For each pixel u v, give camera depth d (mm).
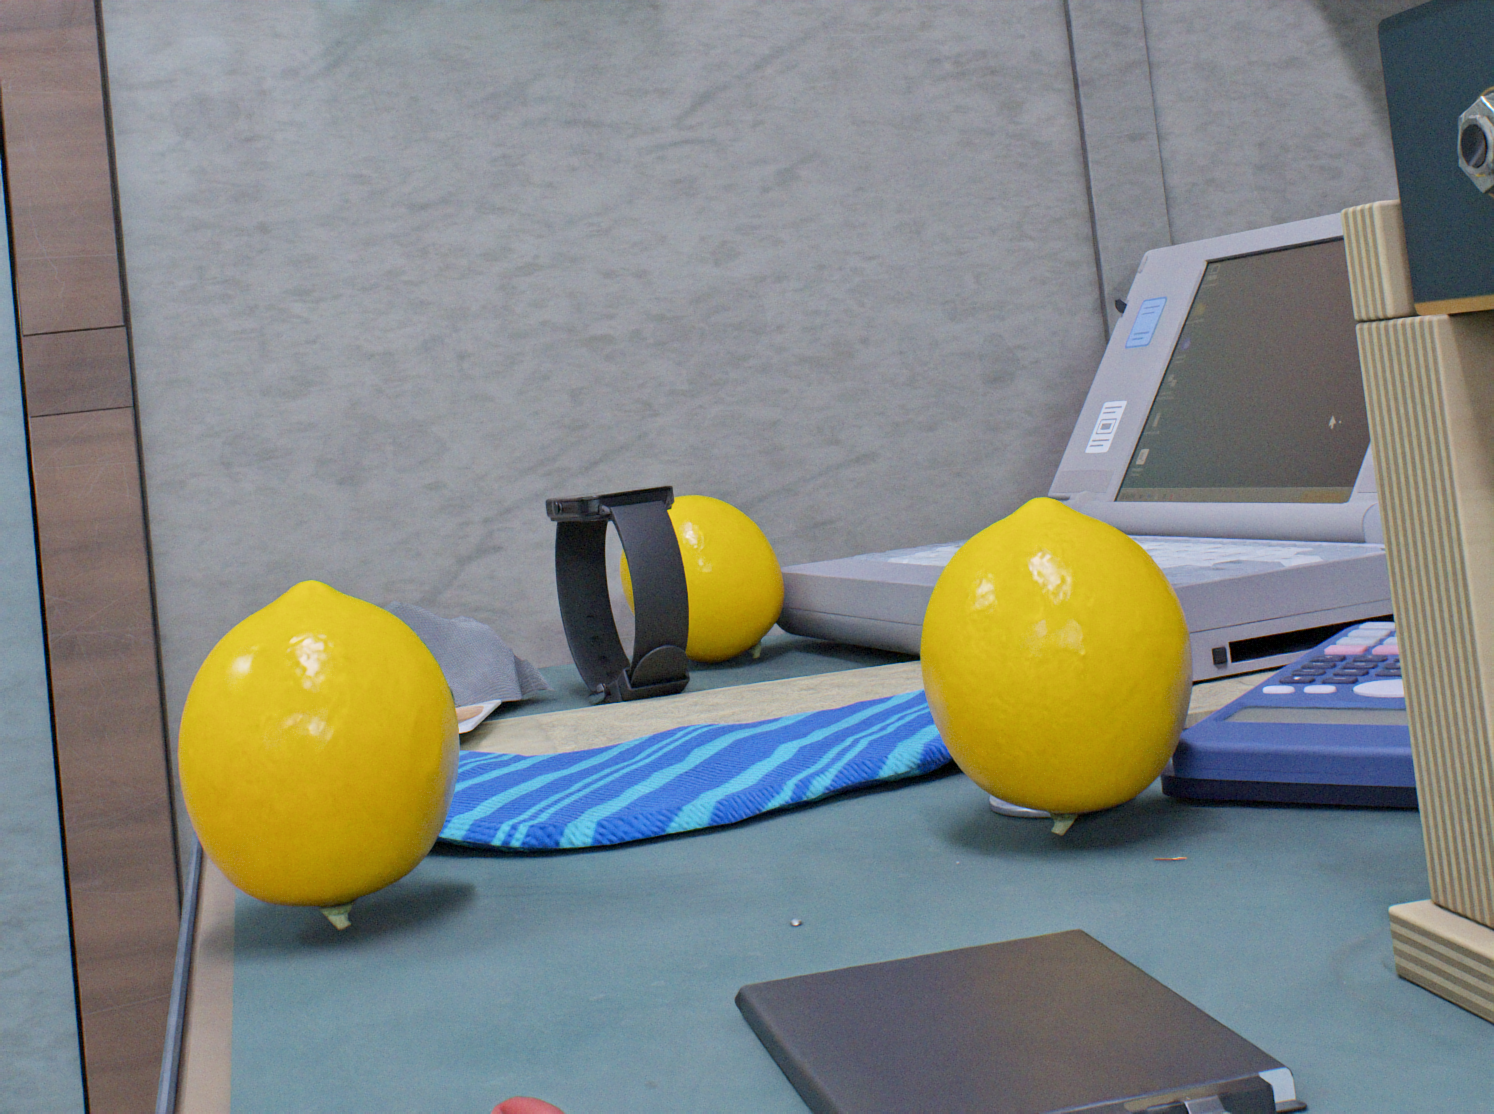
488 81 992
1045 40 1059
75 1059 908
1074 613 451
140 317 946
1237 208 1075
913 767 551
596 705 757
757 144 1019
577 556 788
